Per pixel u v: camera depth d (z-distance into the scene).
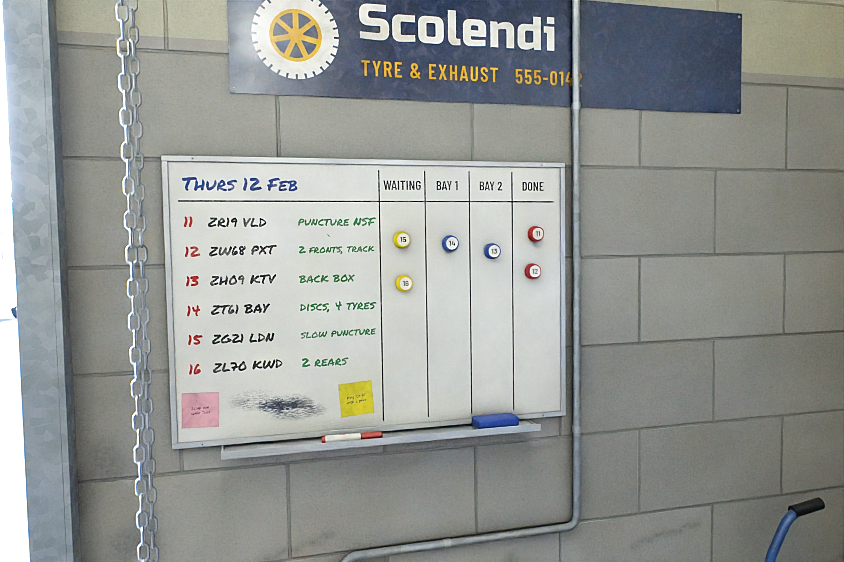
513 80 1.633
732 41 1.785
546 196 1.658
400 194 1.564
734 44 1.787
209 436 1.481
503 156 1.639
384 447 1.600
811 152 1.872
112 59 1.405
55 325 1.346
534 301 1.665
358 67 1.535
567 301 1.703
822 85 1.870
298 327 1.519
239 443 1.495
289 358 1.517
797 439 1.910
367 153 1.553
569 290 1.703
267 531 1.539
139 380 1.261
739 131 1.808
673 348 1.790
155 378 1.460
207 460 1.497
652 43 1.724
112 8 1.400
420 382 1.600
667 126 1.751
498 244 1.632
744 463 1.868
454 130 1.604
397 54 1.557
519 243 1.646
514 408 1.666
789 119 1.847
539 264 1.663
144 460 1.271
